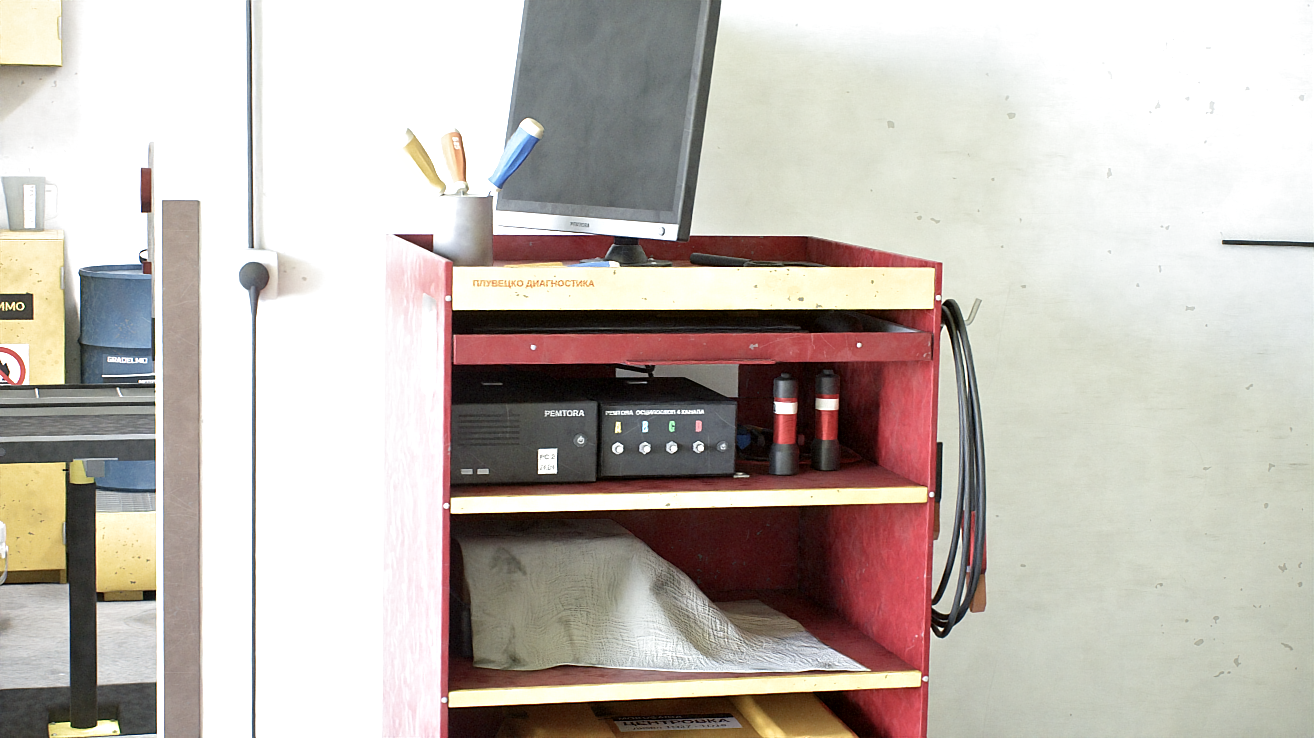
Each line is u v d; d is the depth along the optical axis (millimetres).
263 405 3271
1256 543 3673
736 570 3386
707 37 2962
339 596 3328
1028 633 3596
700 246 3317
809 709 3106
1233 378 3631
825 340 2836
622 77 3065
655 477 2932
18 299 6301
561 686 2811
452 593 3026
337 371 3291
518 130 2958
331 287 3275
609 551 3002
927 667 2920
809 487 2880
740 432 3176
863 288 2842
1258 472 3660
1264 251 3619
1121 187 3548
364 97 3256
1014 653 3594
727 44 3373
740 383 3355
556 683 2829
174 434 3242
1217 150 3580
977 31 3463
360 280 3284
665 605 2978
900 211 3467
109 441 4020
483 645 2926
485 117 3300
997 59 3476
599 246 3282
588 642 2958
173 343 3227
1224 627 3677
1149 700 3659
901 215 3468
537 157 3177
